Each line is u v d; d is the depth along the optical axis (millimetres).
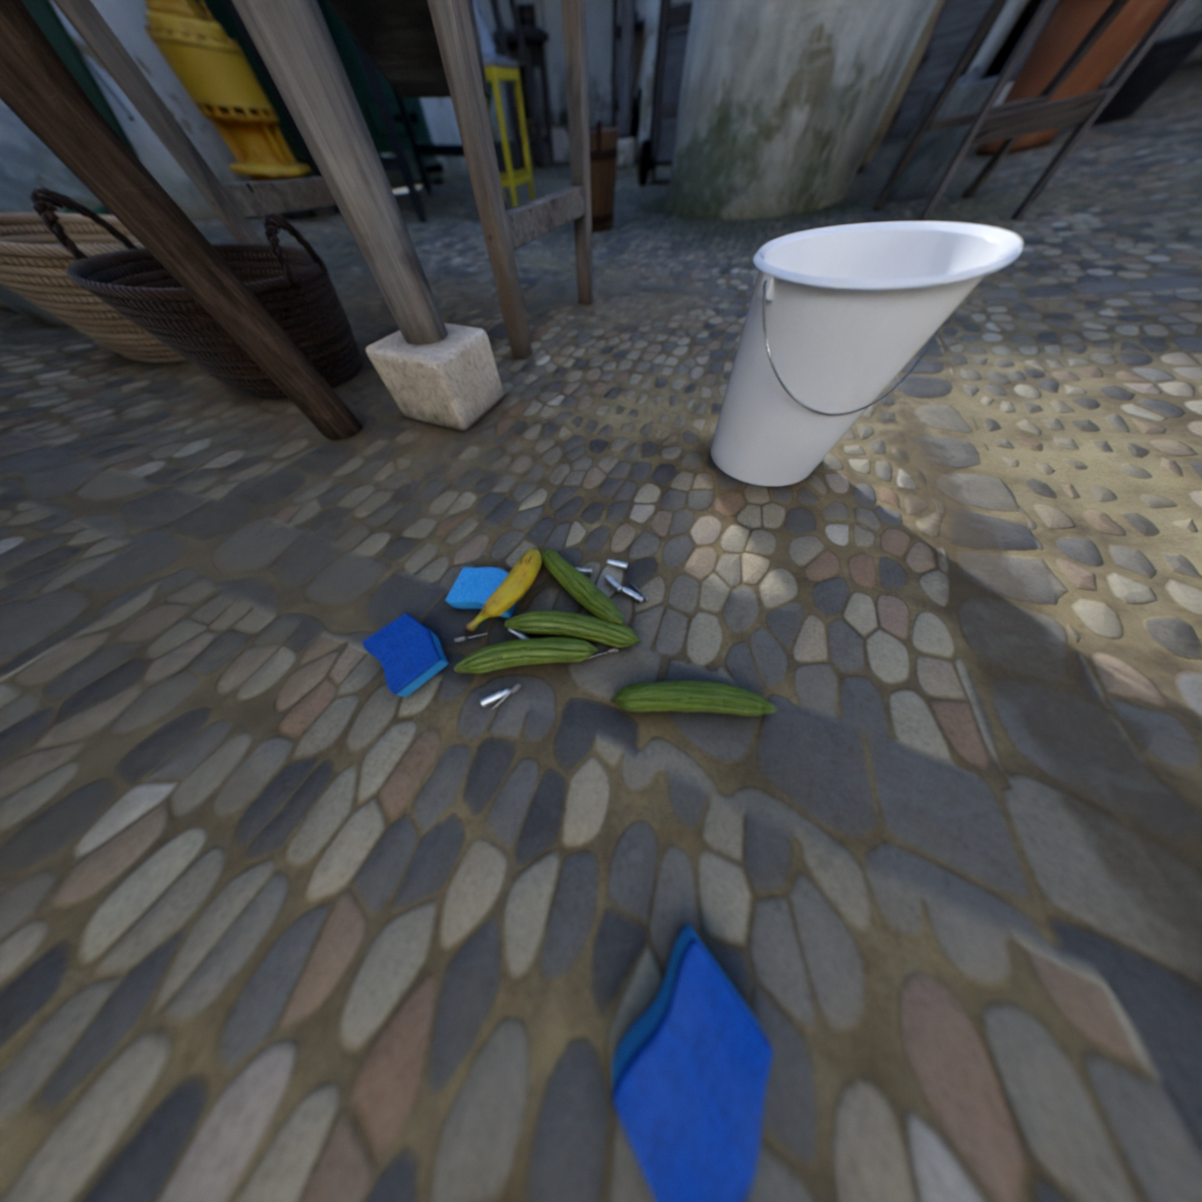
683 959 222
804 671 358
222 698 365
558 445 643
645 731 327
